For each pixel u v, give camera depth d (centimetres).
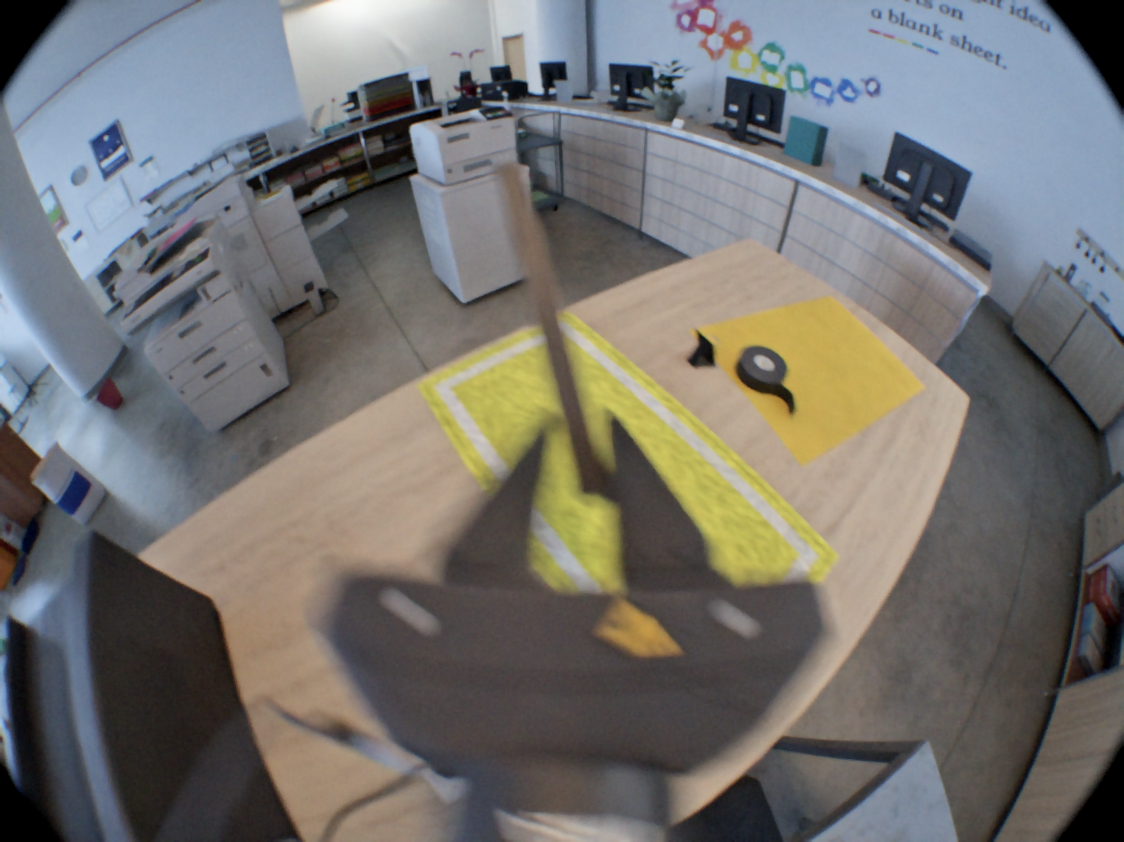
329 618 8.0
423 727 6.0
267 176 357.4
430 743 5.8
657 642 7.6
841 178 142.6
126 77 172.6
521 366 59.8
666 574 10.0
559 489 47.0
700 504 44.7
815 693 29.9
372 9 473.3
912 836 19.7
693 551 10.5
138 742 11.9
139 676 16.9
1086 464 120.8
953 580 109.1
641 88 215.3
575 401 16.9
